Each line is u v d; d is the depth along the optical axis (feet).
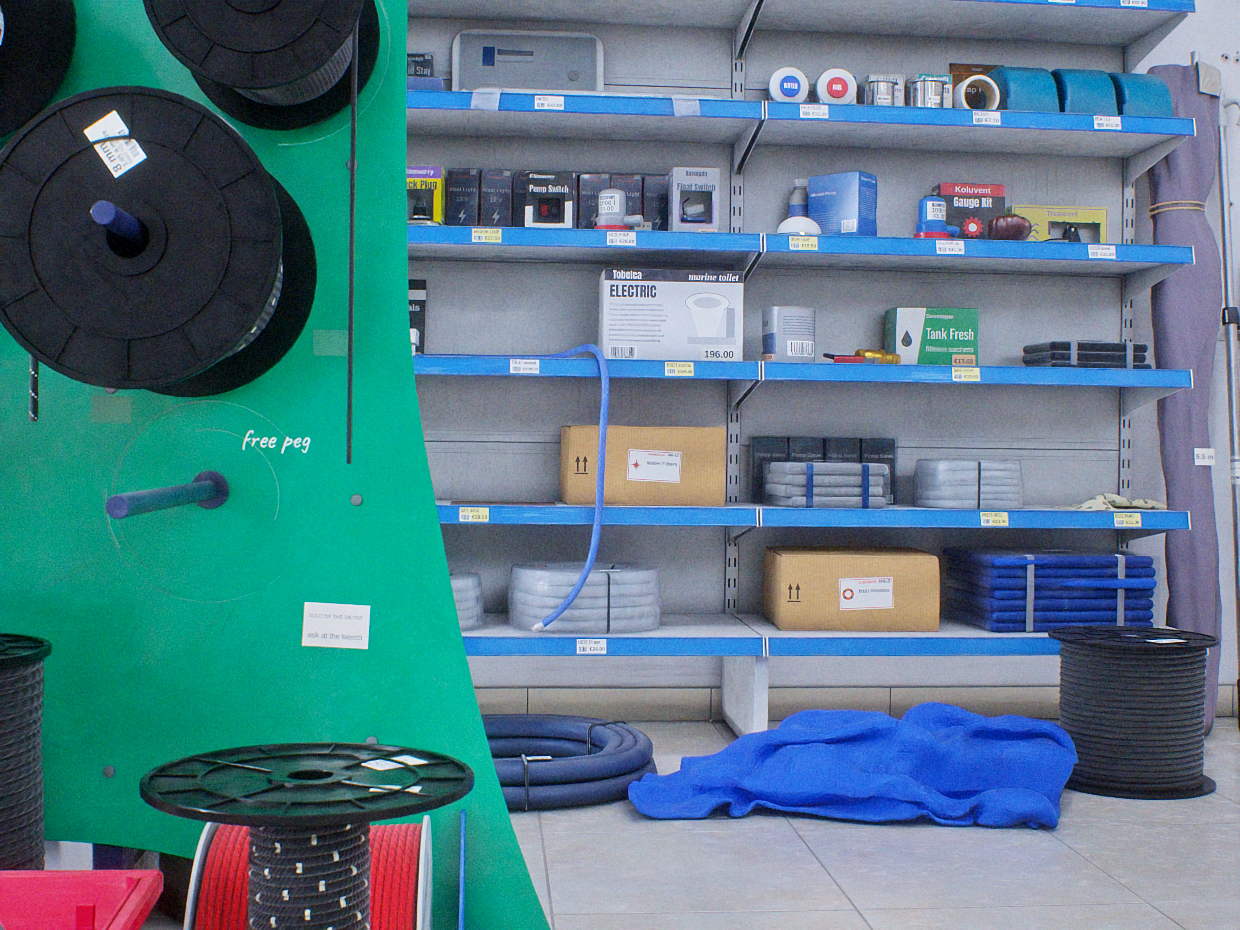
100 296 4.501
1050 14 11.299
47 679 5.580
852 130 11.294
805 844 8.406
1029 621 10.897
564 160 11.808
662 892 7.468
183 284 4.521
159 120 4.508
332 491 5.659
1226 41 12.414
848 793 9.020
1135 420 12.393
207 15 4.803
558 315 11.822
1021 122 10.892
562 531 11.850
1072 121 10.929
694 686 12.115
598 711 12.020
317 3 4.832
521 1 11.200
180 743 5.624
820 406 12.008
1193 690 9.662
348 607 5.668
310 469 5.651
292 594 5.652
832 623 10.885
